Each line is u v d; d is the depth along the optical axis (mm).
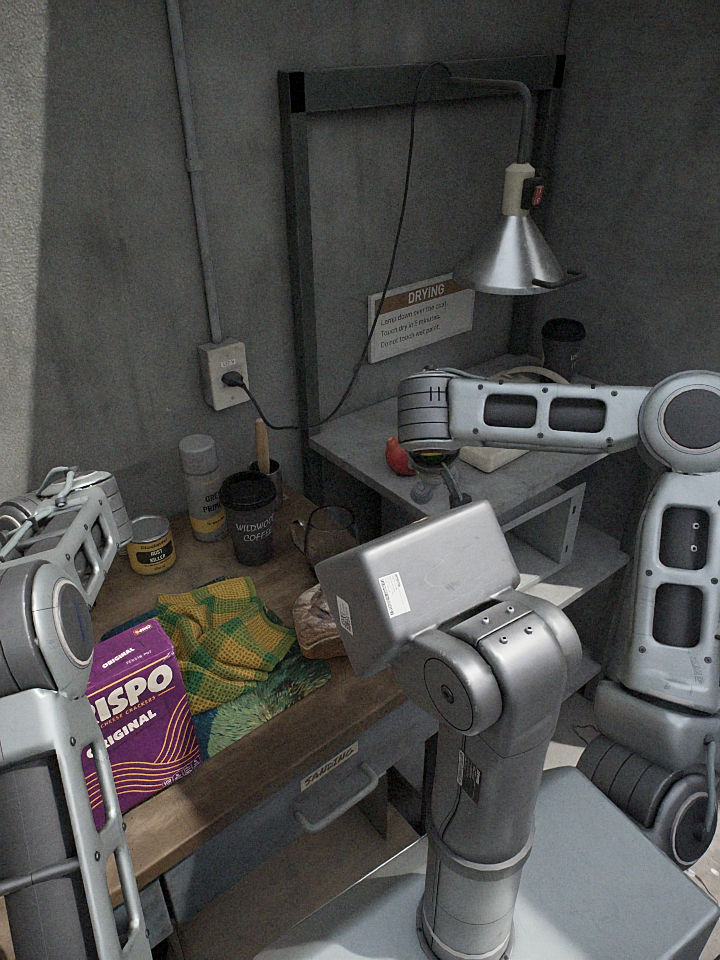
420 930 498
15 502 731
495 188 1571
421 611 362
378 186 1366
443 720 354
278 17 1111
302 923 533
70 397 1155
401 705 1051
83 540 594
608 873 533
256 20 1092
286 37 1132
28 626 441
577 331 1560
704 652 635
